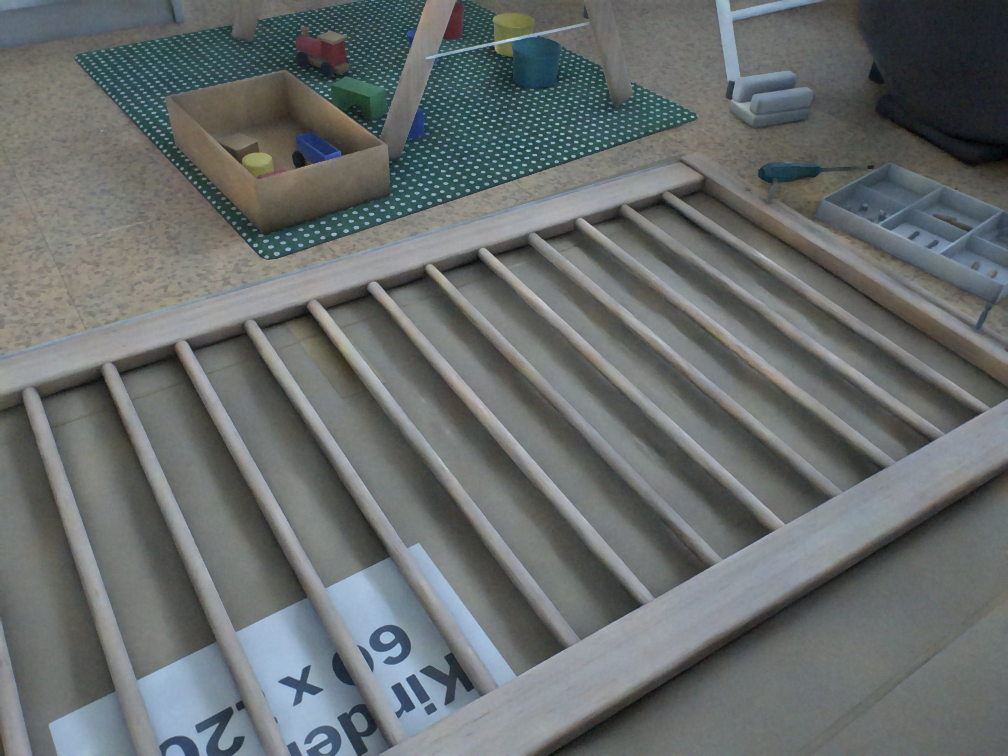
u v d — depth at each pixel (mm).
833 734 632
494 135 1348
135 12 1628
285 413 861
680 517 756
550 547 750
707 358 954
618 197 1166
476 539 753
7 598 690
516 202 1207
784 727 635
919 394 922
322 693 640
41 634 667
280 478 797
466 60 1572
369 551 739
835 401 908
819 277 1083
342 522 761
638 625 667
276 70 1504
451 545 747
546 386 877
